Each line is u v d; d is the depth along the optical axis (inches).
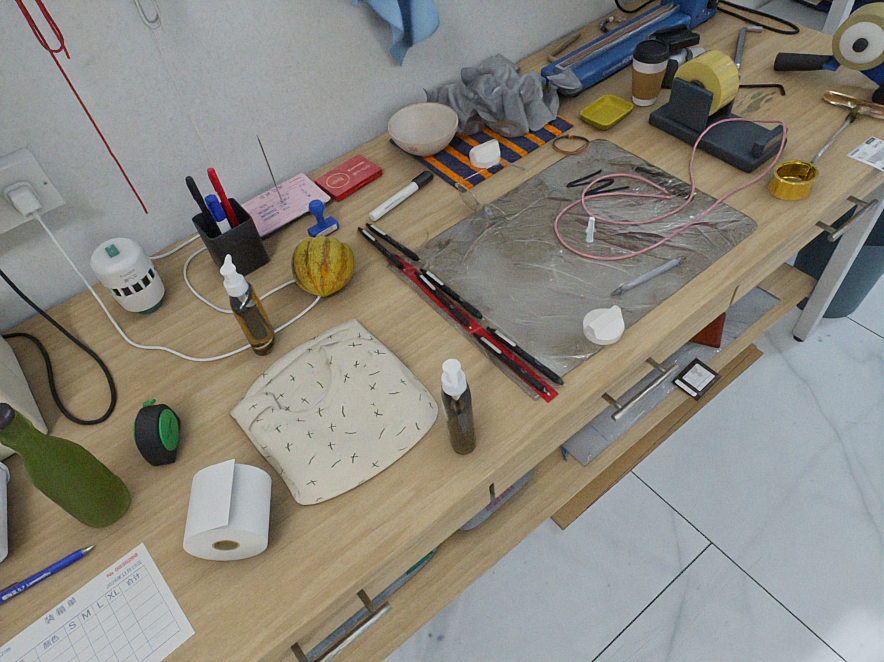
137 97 37.88
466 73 50.93
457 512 33.55
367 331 37.17
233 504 27.64
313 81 44.47
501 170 45.58
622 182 43.50
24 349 39.16
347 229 43.22
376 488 31.12
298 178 46.25
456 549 50.83
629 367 34.62
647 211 41.42
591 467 54.08
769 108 47.04
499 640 53.67
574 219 41.67
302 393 34.74
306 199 44.65
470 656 53.12
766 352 68.94
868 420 62.89
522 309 37.32
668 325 35.57
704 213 40.56
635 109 48.61
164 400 35.70
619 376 34.45
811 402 64.70
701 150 44.80
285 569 29.06
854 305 69.24
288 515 30.68
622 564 56.56
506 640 53.62
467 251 40.78
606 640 52.89
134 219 42.15
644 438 63.24
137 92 37.72
